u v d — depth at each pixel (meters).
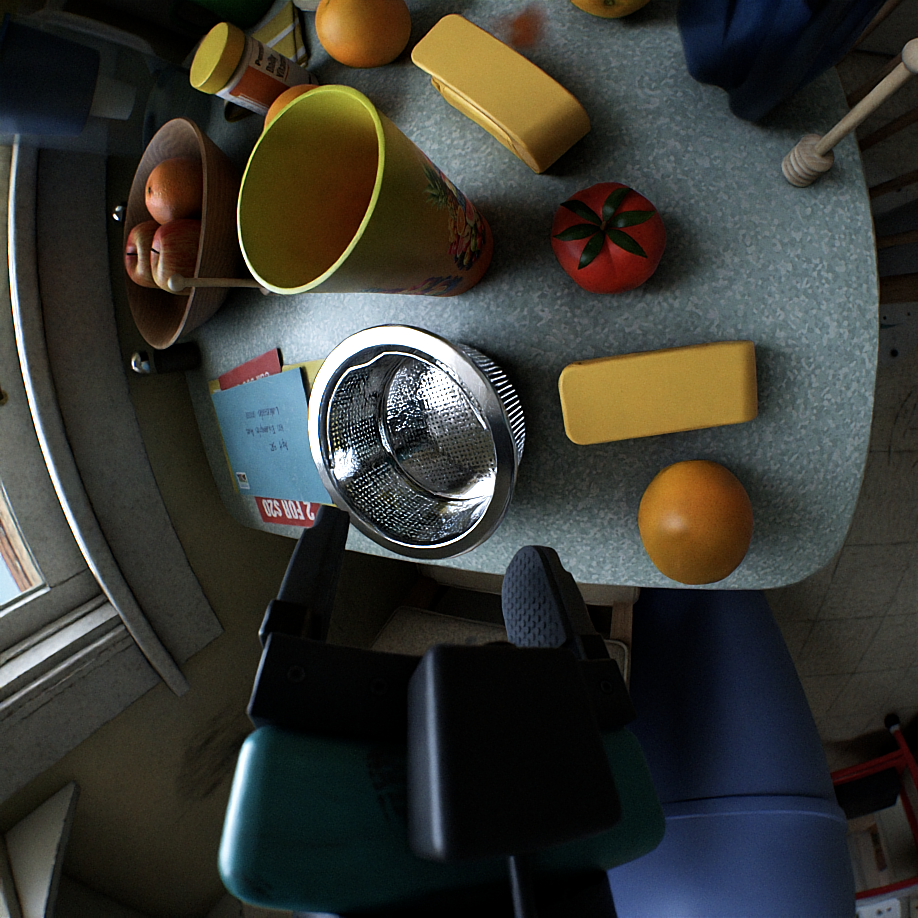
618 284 0.144
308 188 0.129
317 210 0.142
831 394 0.135
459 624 0.544
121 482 0.328
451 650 0.055
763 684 0.423
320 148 0.113
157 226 0.229
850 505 0.143
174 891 0.222
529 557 0.135
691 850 0.239
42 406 0.222
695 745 0.384
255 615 0.521
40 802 0.137
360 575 0.787
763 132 0.104
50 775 0.165
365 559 0.807
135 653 0.313
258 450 0.345
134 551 0.338
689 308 0.159
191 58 0.223
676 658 0.573
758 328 0.145
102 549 0.281
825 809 0.197
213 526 0.467
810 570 0.164
